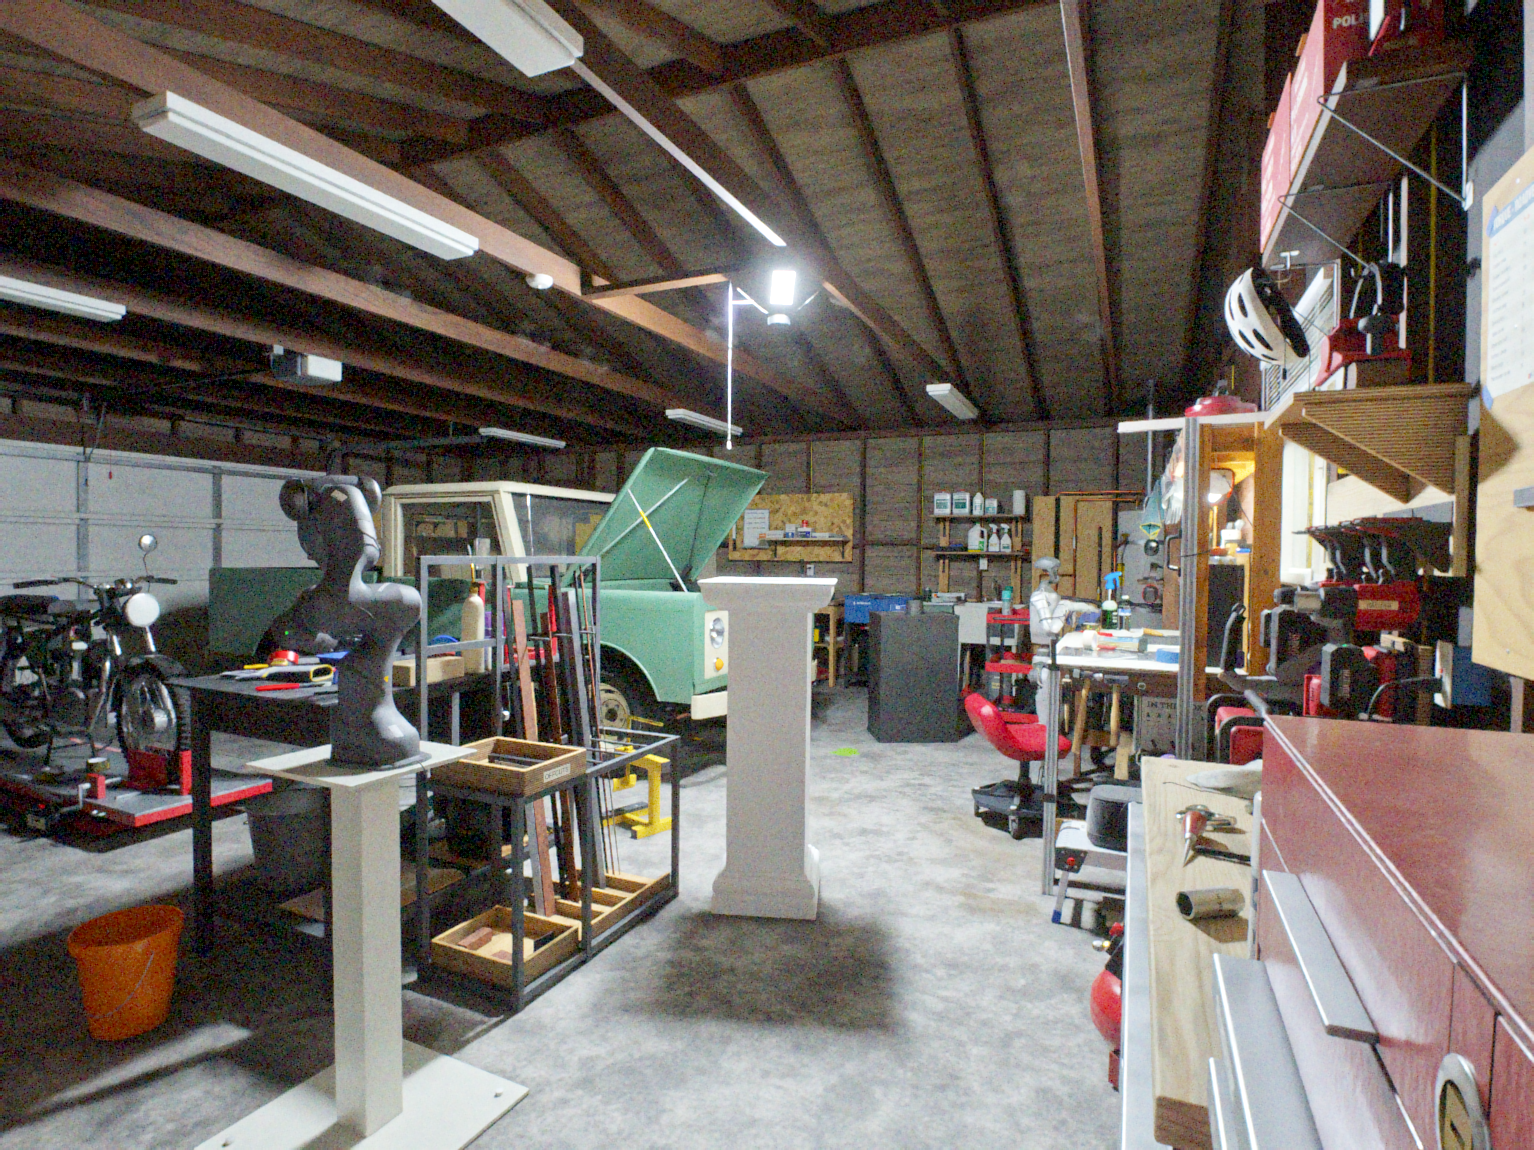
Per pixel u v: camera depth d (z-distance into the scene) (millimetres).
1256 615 2877
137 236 3318
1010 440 7923
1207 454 2934
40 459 6469
